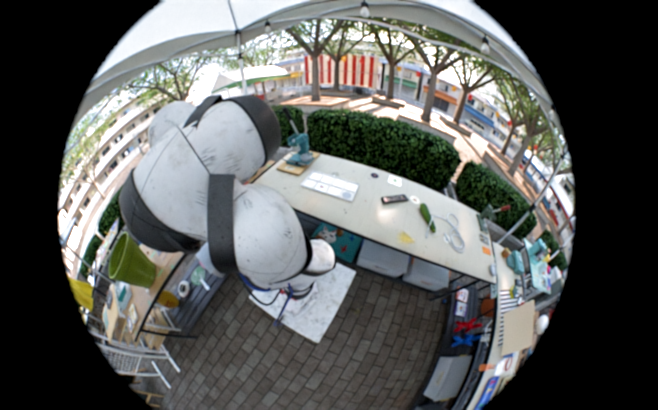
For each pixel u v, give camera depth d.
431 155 1.020
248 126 0.119
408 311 0.911
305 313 0.548
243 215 0.113
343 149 1.465
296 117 1.591
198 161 0.091
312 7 0.321
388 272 0.998
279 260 0.135
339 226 0.707
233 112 0.108
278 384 0.547
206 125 0.092
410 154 1.137
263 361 0.685
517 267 0.285
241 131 0.115
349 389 0.511
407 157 1.169
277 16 0.406
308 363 0.700
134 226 0.056
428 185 1.243
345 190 0.867
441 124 4.053
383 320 0.899
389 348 0.724
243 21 0.408
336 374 0.624
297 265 0.188
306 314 0.545
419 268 0.893
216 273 0.967
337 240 1.293
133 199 0.054
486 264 0.447
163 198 0.075
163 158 0.071
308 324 0.514
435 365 0.429
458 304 0.717
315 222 1.433
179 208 0.087
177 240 0.089
